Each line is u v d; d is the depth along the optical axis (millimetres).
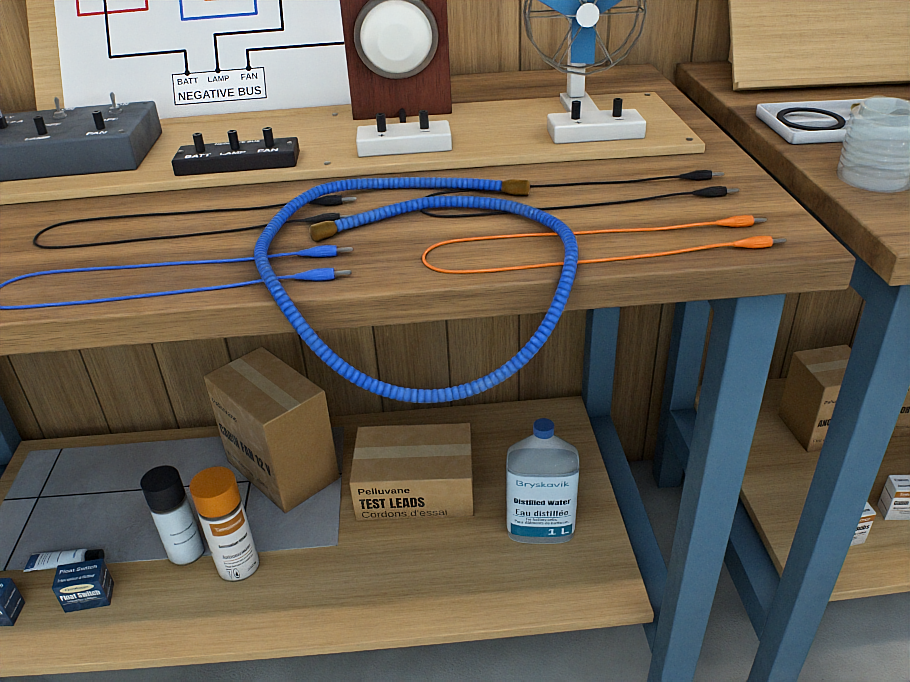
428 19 935
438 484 1259
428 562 1228
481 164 891
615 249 719
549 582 1187
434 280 685
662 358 1579
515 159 891
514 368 659
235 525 1148
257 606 1170
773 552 1216
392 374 1546
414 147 899
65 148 878
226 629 1138
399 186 847
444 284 678
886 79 1081
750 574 1205
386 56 933
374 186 843
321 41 1045
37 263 745
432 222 780
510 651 1357
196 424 1578
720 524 931
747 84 1071
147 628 1142
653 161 889
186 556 1223
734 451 863
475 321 1491
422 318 688
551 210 792
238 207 831
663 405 1581
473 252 725
